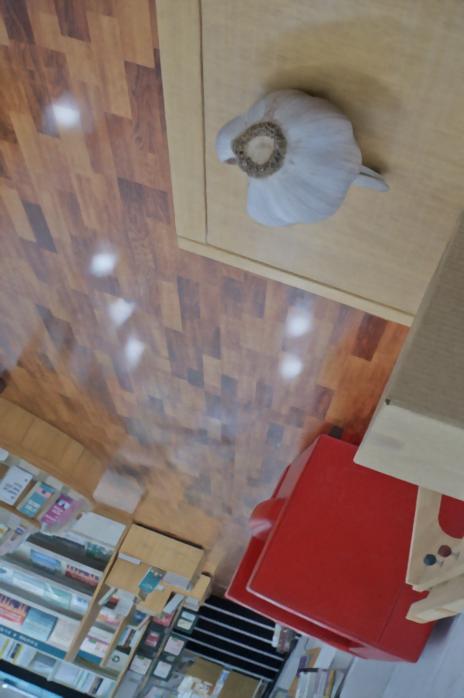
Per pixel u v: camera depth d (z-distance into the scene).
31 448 5.296
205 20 0.337
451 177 0.374
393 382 0.347
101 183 2.284
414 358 0.349
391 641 3.125
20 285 3.254
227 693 14.895
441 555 1.947
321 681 4.212
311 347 2.779
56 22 1.700
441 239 0.422
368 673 3.891
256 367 3.127
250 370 3.178
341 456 3.332
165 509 6.791
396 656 3.119
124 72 1.788
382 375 2.775
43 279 3.104
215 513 6.137
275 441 3.902
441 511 3.306
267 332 2.799
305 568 3.176
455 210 0.396
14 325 3.757
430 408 0.342
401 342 2.504
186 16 0.338
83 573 8.057
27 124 2.131
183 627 11.755
